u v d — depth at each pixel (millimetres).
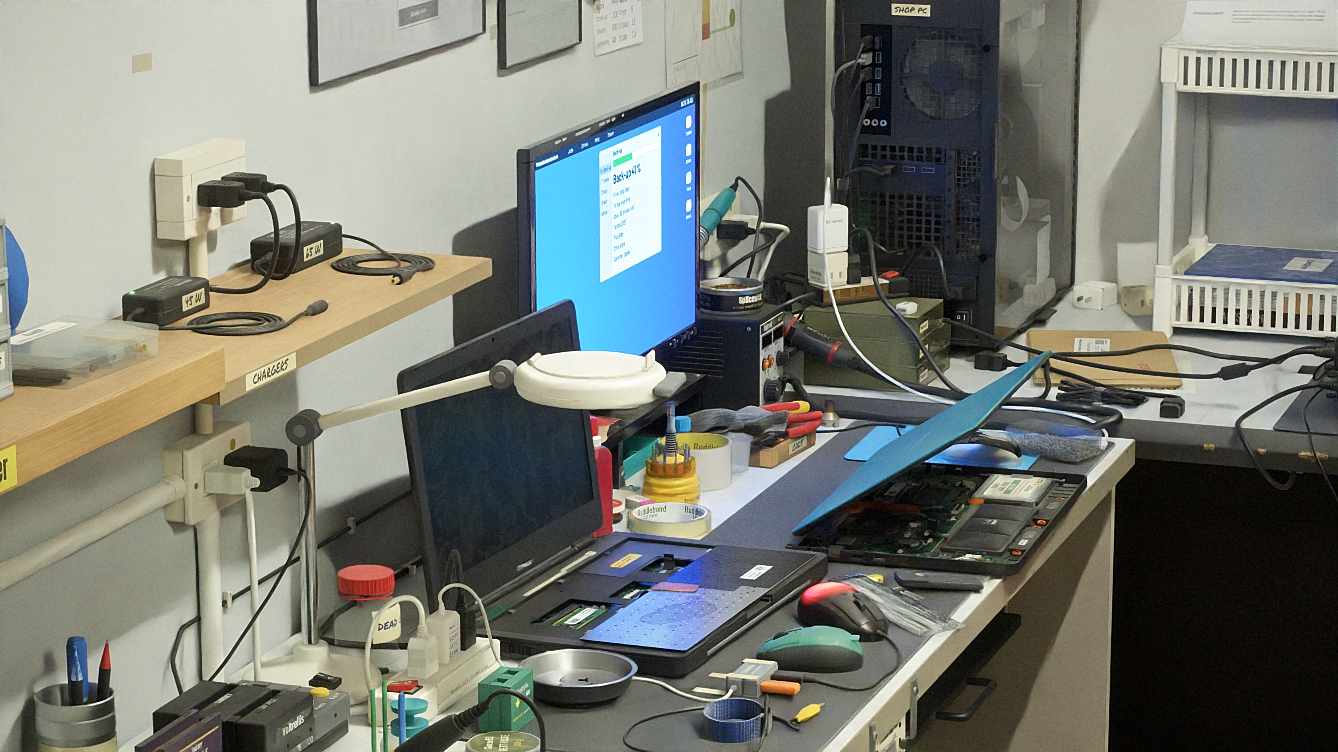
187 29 3049
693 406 4107
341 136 3364
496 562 3393
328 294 3048
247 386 2752
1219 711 4839
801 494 3831
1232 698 4828
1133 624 4855
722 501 3815
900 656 3247
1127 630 4860
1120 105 4755
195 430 3111
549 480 3506
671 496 3790
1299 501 4733
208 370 2639
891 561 3545
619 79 4074
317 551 3384
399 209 3507
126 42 2947
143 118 2985
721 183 4452
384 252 3205
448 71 3598
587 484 3584
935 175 4357
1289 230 4712
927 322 4242
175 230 3010
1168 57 4442
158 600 3079
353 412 3096
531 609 3351
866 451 4007
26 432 2398
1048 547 3697
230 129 3141
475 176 3686
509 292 3801
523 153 3556
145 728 3074
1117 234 4796
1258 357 4387
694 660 3207
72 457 2452
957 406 3830
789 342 4228
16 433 2393
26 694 2870
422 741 2583
